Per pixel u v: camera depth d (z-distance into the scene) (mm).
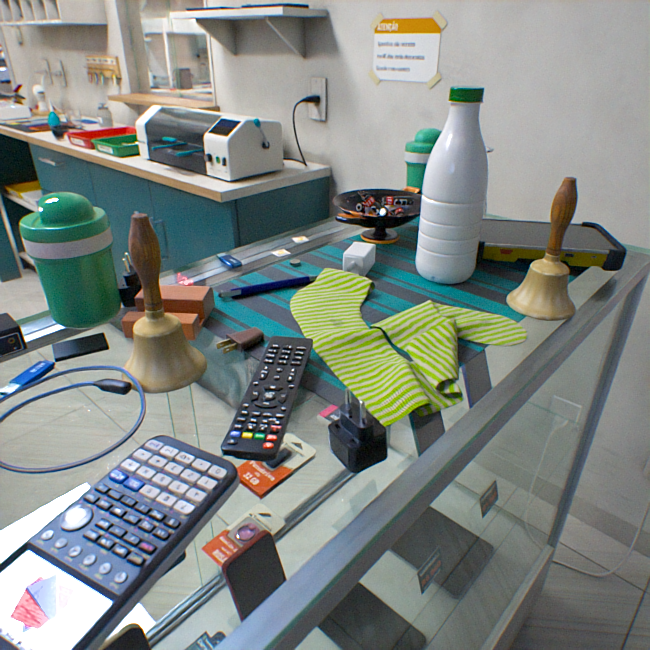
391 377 483
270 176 1546
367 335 548
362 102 1509
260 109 1809
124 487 357
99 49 2392
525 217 1300
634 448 1322
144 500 347
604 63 1069
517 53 1175
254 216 1504
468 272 688
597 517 1468
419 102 1385
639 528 1283
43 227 513
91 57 2438
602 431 1365
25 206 2734
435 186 638
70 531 325
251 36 1714
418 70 1352
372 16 1389
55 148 2031
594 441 1391
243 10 1458
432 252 678
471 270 692
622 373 1274
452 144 616
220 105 1948
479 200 642
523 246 724
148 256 445
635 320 1208
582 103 1122
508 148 1267
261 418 421
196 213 1562
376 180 1576
